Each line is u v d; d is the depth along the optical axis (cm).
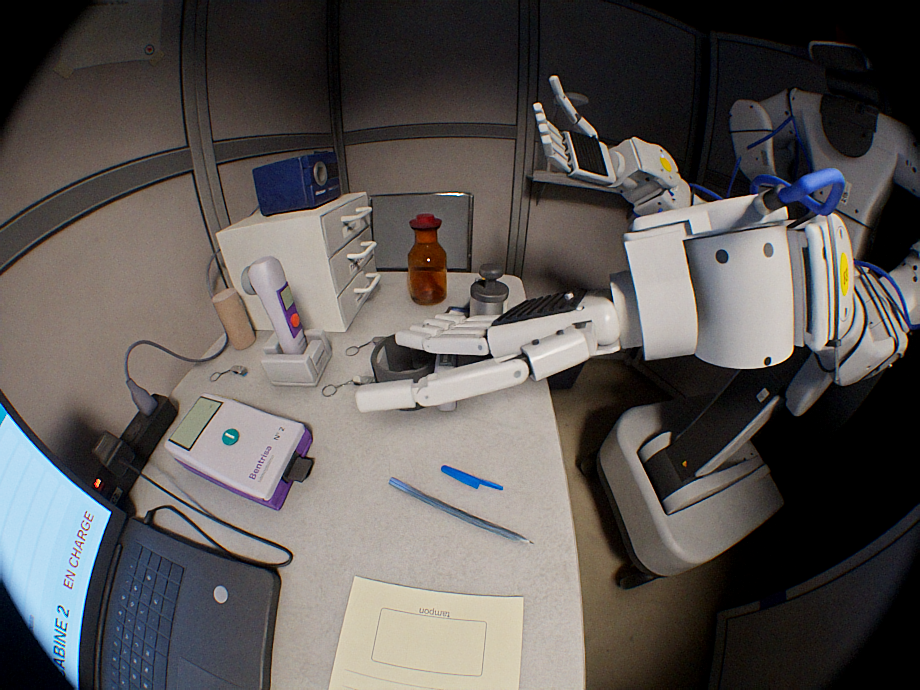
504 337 18.4
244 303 42.9
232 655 9.7
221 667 8.5
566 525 22.2
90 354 20.1
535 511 23.6
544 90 73.4
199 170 35.7
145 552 13.5
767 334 9.8
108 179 17.1
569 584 17.9
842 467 63.7
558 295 22.3
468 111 81.5
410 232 97.4
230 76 32.4
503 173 95.7
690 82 56.6
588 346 13.7
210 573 14.8
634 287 14.2
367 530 22.0
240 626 12.1
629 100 69.5
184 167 31.8
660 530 49.0
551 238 110.5
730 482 50.7
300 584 17.3
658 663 39.9
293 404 33.3
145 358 31.4
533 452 28.6
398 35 62.0
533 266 119.3
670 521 49.2
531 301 22.9
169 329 36.7
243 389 34.9
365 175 98.5
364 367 39.0
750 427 37.6
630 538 59.2
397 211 94.4
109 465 15.8
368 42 63.3
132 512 17.2
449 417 32.4
